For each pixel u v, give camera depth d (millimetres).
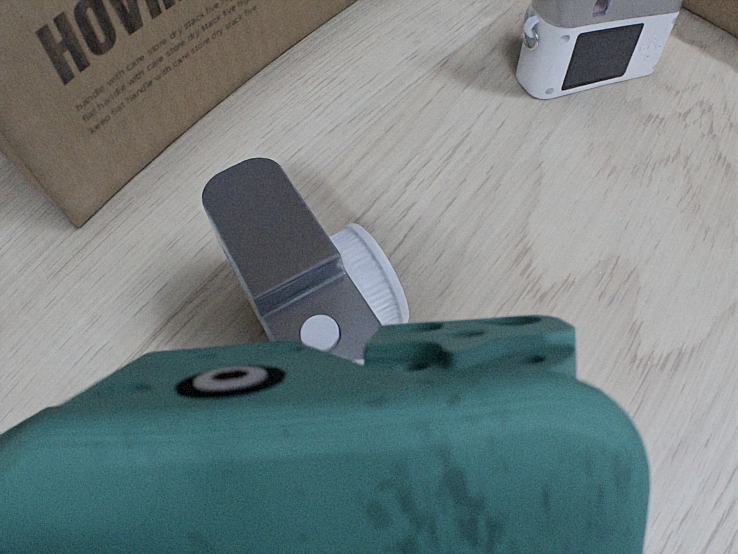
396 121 211
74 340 168
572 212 186
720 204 187
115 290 177
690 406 149
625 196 189
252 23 206
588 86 216
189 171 203
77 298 176
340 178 197
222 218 121
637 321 164
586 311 167
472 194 191
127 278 180
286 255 115
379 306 139
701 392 151
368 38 240
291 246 116
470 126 208
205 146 209
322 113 215
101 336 169
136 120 185
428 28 243
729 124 210
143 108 185
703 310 165
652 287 170
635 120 210
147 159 202
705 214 185
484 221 185
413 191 193
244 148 207
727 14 239
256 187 125
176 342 167
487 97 217
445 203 190
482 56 231
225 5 188
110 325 171
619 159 199
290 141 208
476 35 239
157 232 189
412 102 216
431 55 232
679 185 192
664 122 209
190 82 198
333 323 113
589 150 201
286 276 112
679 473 139
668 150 201
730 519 130
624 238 180
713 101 217
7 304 176
